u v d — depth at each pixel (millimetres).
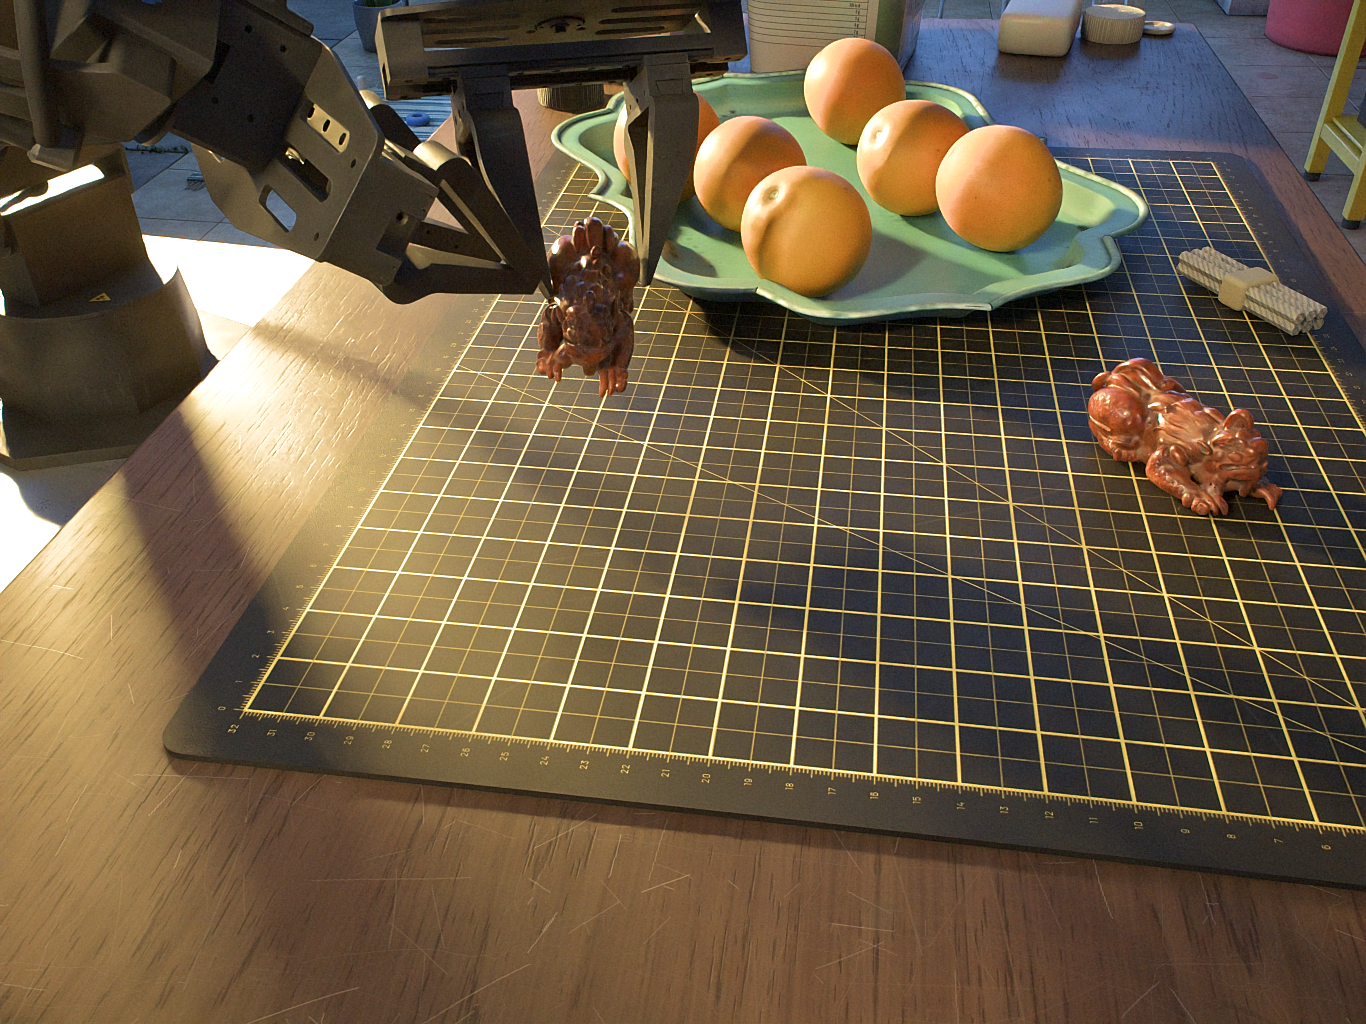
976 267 676
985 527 482
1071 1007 318
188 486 515
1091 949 331
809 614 440
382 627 436
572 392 570
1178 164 802
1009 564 463
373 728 396
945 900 344
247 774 384
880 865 354
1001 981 324
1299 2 3690
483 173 498
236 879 352
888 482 508
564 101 910
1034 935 335
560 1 489
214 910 344
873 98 798
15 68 340
